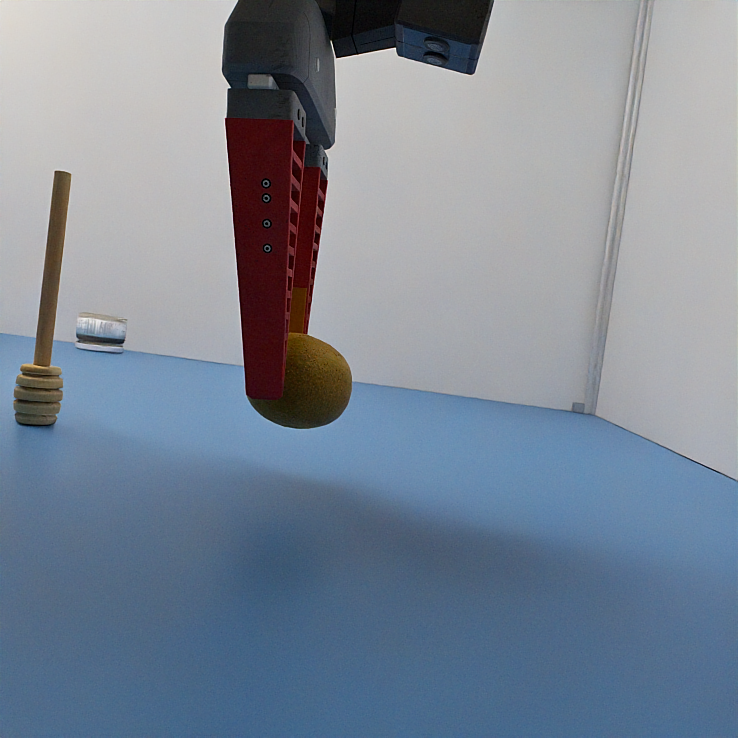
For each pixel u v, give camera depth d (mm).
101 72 1417
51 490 292
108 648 163
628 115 1264
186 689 149
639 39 1259
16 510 259
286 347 329
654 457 713
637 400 992
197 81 1391
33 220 1444
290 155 293
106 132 1418
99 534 244
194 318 1402
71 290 1436
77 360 995
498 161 1316
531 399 1317
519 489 435
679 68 1008
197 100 1392
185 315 1404
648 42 1255
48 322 441
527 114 1307
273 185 298
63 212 439
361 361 1358
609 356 1226
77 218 1431
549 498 418
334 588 221
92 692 143
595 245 1295
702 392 729
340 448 505
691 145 893
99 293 1427
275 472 390
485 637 198
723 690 183
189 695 147
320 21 317
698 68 909
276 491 344
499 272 1320
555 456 618
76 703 139
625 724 159
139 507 284
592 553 304
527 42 1304
